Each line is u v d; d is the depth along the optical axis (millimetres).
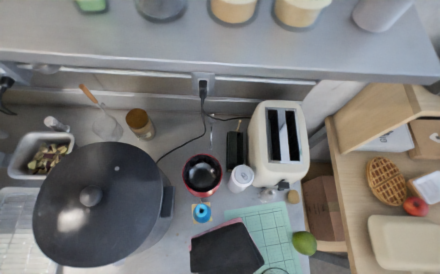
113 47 289
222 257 637
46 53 281
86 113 861
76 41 290
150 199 504
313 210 1294
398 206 789
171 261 685
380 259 677
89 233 461
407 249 663
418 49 318
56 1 314
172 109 873
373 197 796
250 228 731
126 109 876
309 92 774
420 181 795
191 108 862
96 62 293
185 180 633
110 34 297
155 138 837
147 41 296
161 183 526
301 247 665
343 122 838
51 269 661
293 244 690
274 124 719
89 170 508
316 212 1259
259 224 738
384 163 804
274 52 301
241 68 297
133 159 534
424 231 686
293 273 688
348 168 834
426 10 481
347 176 821
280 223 742
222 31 311
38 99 829
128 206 485
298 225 746
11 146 795
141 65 296
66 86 769
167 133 847
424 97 546
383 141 816
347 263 779
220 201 762
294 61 297
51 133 754
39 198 497
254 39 308
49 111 855
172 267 679
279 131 665
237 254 647
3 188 717
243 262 644
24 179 755
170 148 825
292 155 697
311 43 312
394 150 848
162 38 300
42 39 287
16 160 719
